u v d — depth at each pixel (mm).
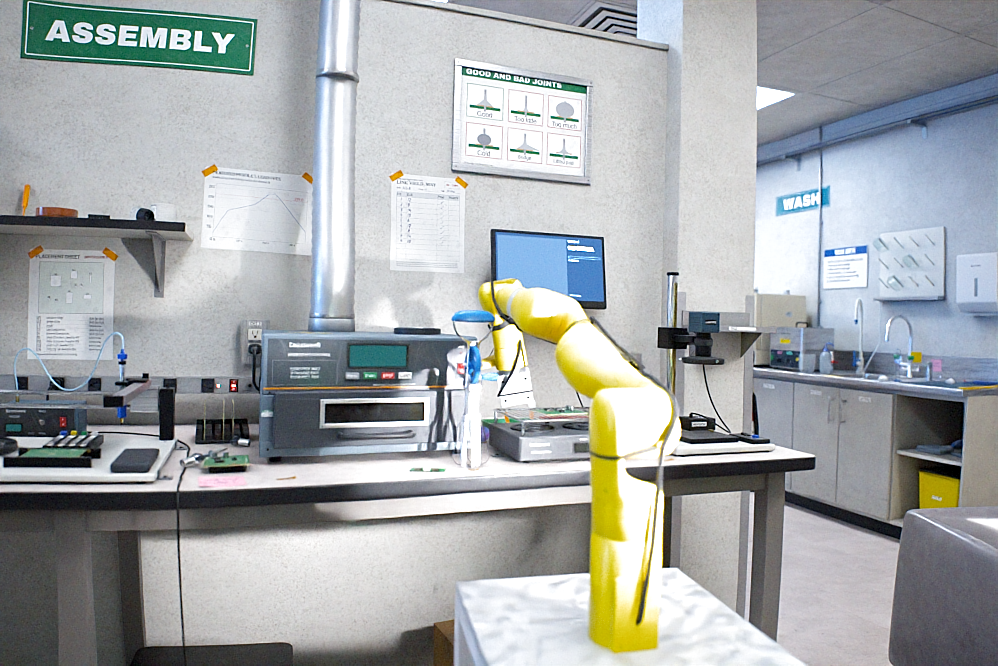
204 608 1826
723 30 2300
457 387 1480
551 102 2174
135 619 1667
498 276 1986
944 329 4257
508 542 2133
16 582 1657
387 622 2003
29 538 1669
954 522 1719
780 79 4327
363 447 1412
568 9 3454
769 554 1603
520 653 871
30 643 1667
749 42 2337
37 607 1673
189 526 1183
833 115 5006
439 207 2051
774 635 1612
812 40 3689
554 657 863
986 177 3967
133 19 1749
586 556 2226
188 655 1627
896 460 3879
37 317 1681
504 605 1022
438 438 1442
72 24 1694
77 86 1707
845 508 4191
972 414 3448
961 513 1742
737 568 2325
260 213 1877
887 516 3876
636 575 882
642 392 916
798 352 4781
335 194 1661
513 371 1593
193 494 1128
